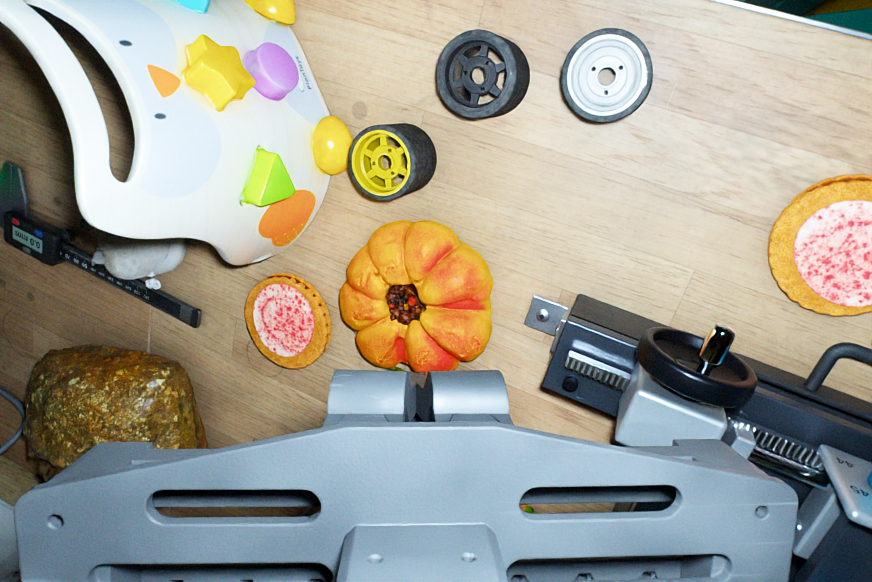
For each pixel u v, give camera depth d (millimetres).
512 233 371
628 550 112
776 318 331
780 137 304
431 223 367
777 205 314
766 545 113
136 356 501
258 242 376
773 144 306
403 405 146
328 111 388
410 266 362
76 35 442
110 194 260
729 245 328
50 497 104
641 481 110
